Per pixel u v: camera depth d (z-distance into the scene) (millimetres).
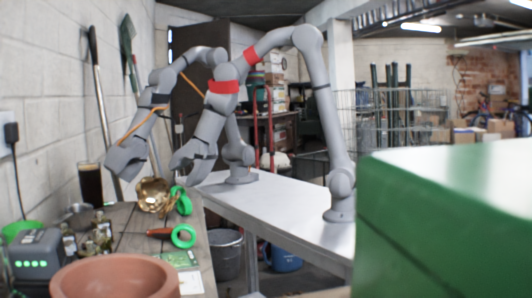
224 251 2135
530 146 129
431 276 84
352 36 4606
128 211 987
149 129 1069
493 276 59
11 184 617
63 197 942
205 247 741
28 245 368
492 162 106
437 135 4906
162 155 4457
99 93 1251
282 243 885
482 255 63
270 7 4961
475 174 93
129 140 1037
